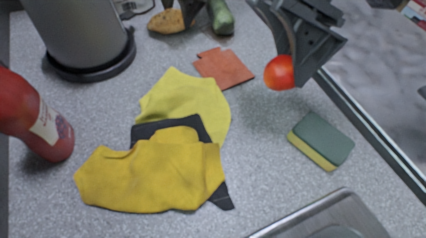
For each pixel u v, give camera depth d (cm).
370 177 37.4
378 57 52.7
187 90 40.6
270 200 34.4
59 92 42.5
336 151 35.9
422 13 108.9
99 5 36.4
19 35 50.0
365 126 44.9
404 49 54.9
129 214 32.1
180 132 36.6
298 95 45.8
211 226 32.0
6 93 24.0
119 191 32.7
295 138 38.2
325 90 51.7
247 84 46.5
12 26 51.4
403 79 49.4
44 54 47.4
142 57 48.7
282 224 32.3
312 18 24.1
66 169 34.9
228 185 35.2
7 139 39.0
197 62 47.8
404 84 48.6
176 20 50.2
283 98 45.1
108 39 40.5
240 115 42.3
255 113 42.8
